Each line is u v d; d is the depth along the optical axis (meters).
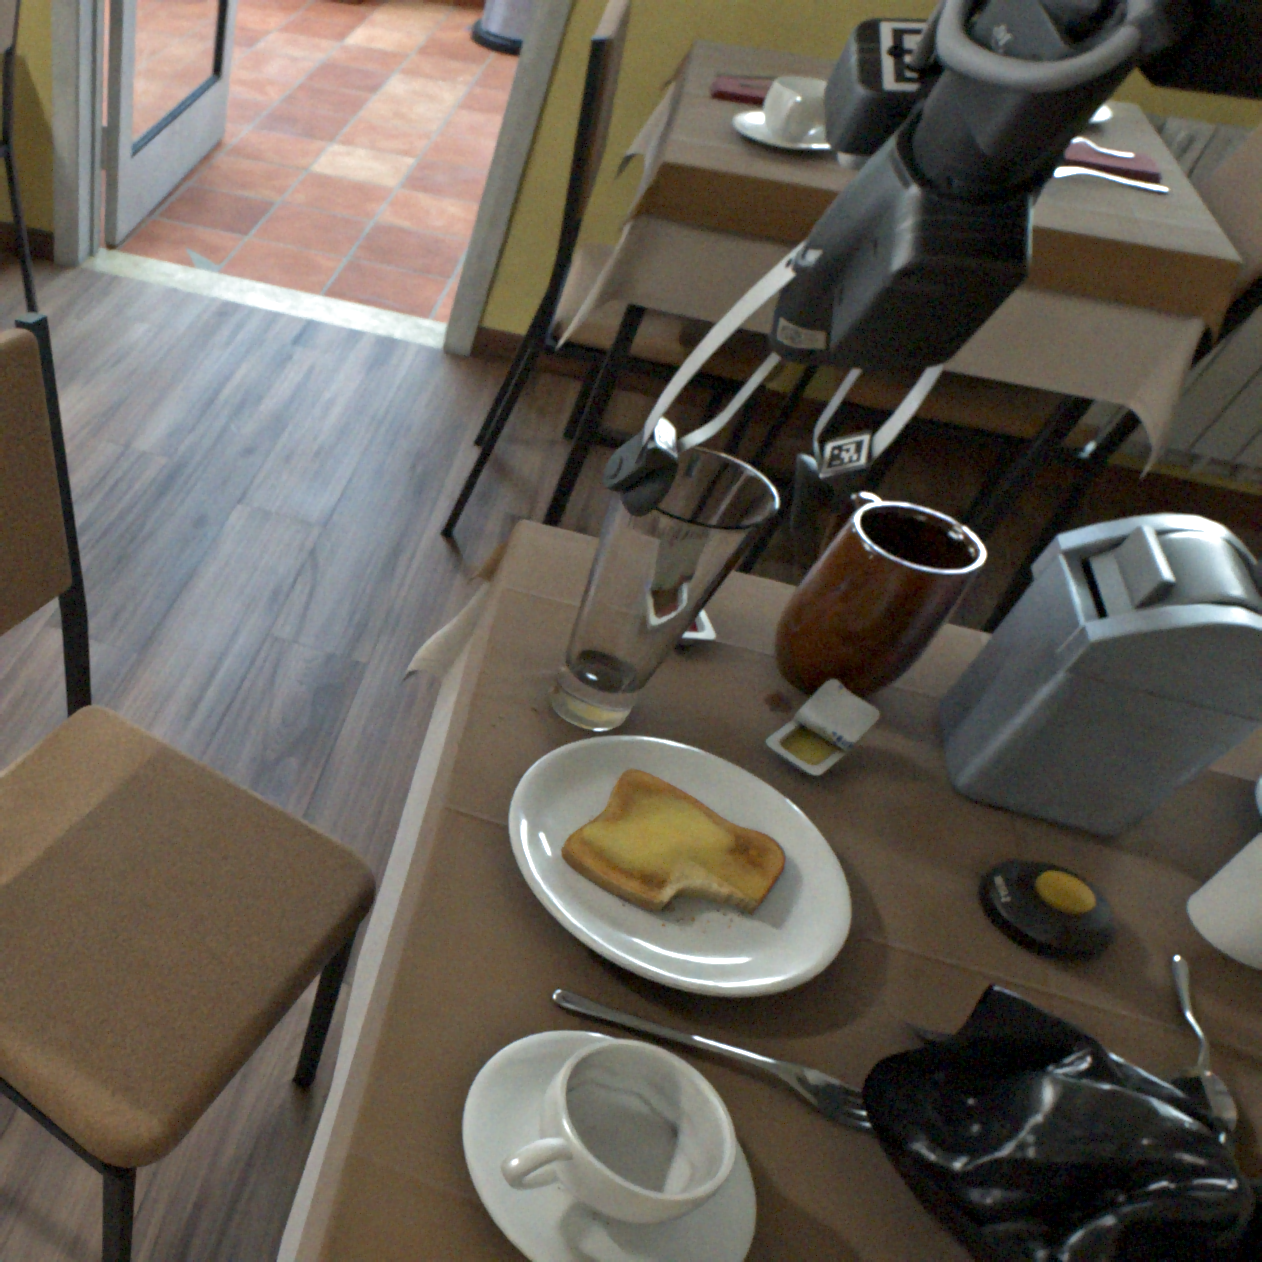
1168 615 0.589
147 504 2.229
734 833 0.651
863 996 0.605
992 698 0.693
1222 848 0.690
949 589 0.679
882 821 0.694
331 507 2.249
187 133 3.333
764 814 0.673
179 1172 1.297
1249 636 0.573
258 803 1.078
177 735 1.788
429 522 2.226
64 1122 0.863
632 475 0.551
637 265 1.604
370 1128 0.542
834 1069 0.574
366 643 1.963
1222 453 2.160
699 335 1.812
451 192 3.458
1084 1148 0.483
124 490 2.259
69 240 2.922
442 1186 0.523
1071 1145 0.485
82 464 2.319
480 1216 0.514
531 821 0.659
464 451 2.417
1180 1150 0.467
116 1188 0.880
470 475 2.086
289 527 2.195
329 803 1.701
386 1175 0.526
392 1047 0.572
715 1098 0.489
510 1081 0.546
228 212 3.275
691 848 0.641
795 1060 0.577
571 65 2.238
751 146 1.560
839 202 0.388
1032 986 0.614
